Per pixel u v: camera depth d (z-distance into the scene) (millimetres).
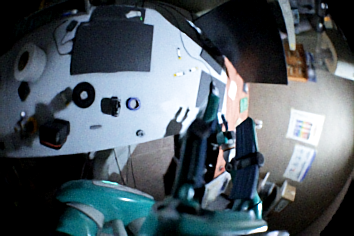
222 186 1113
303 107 540
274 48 289
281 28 251
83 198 172
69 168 743
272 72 437
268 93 887
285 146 733
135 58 387
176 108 570
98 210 194
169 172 1556
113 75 377
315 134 409
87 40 252
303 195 355
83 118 334
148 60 419
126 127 446
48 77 201
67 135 282
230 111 903
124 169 1160
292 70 493
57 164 639
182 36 507
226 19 296
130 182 1223
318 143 363
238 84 926
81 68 278
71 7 133
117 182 1119
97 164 708
